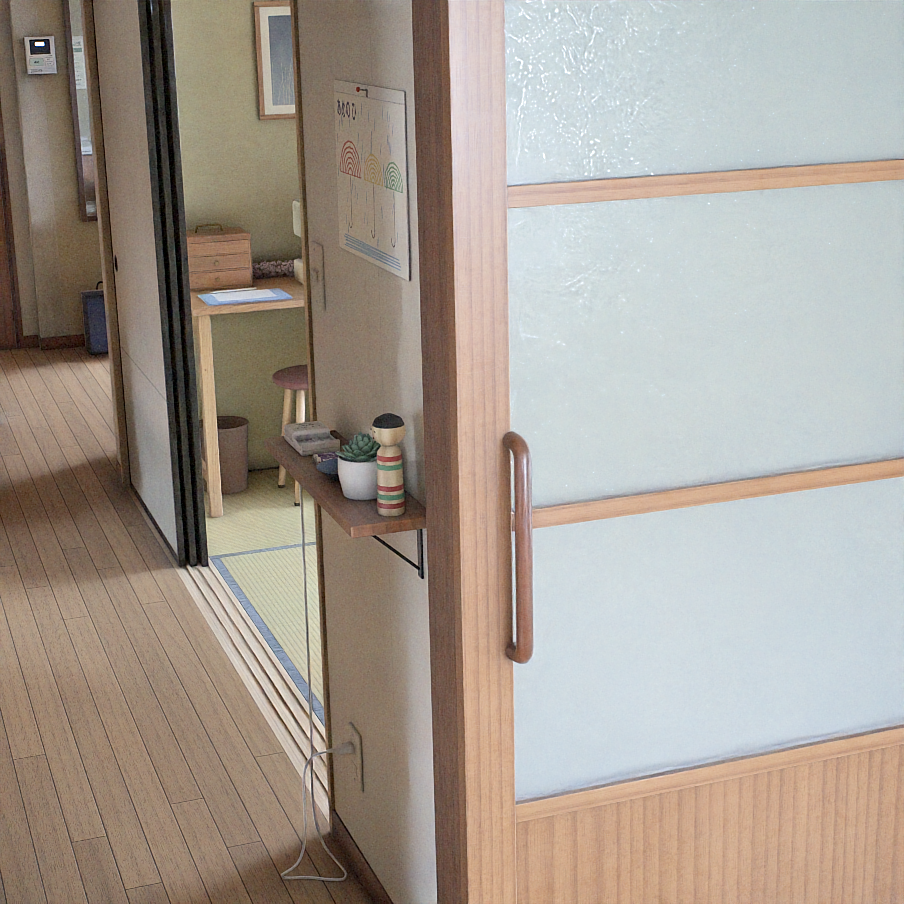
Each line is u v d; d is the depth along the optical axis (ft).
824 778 8.279
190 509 16.499
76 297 26.727
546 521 7.329
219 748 12.669
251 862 11.016
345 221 9.321
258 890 10.674
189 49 18.411
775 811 8.224
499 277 6.944
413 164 8.135
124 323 18.314
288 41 18.743
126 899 10.606
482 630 7.345
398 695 9.477
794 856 8.340
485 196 6.830
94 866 11.013
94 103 18.110
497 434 7.126
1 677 14.072
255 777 12.193
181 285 15.962
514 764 7.582
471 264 6.885
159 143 15.592
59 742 12.834
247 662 14.260
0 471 20.079
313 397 10.469
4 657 14.491
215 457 17.980
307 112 9.874
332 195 9.570
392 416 8.330
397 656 9.404
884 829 8.501
